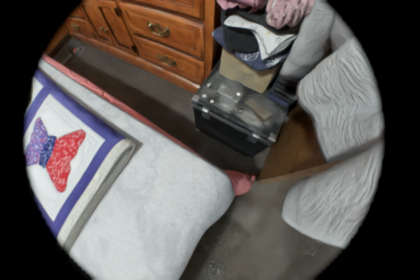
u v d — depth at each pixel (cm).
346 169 15.0
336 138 21.3
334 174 17.0
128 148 34.5
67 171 30.7
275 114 65.2
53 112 35.0
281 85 58.0
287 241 78.5
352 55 14.8
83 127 33.2
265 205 85.4
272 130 62.7
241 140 77.4
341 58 16.5
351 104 20.0
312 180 21.9
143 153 35.7
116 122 38.8
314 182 20.9
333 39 21.2
